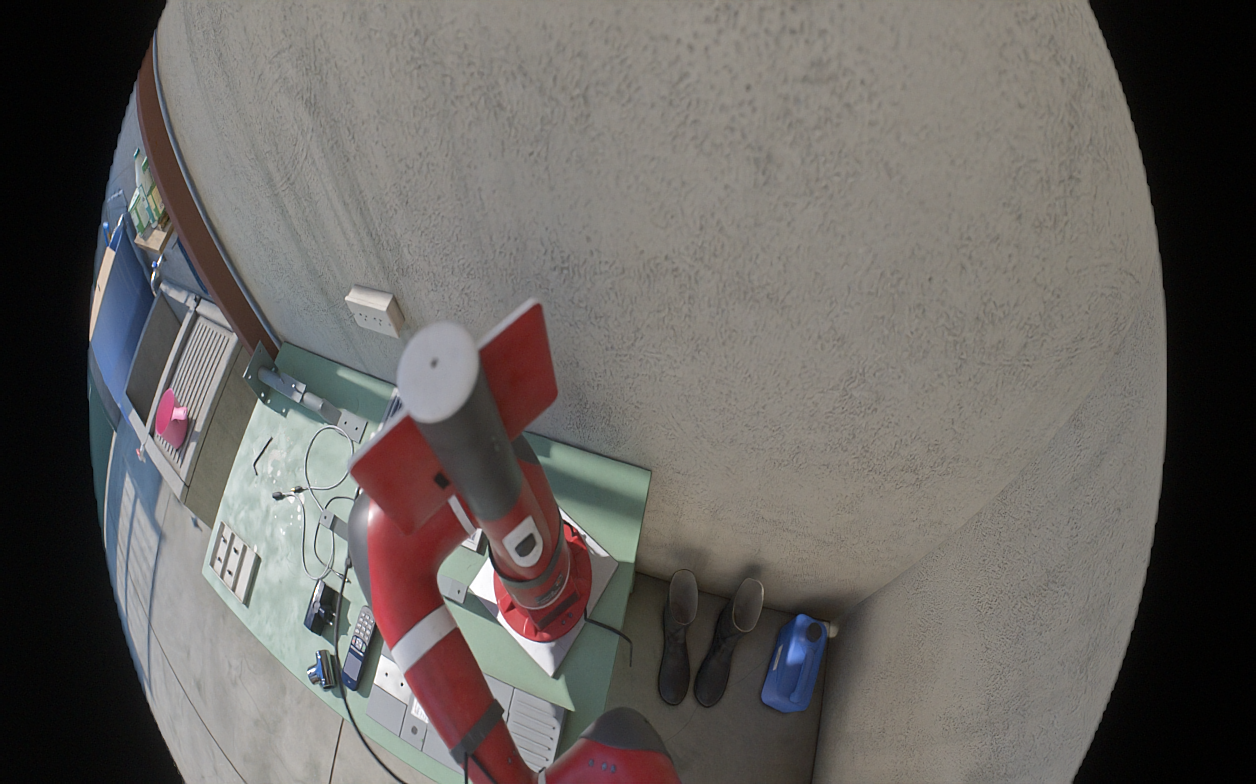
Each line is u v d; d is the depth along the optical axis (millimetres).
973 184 385
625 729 557
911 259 481
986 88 313
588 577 908
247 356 1194
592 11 400
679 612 1569
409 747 765
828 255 521
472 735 528
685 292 635
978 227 415
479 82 484
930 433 682
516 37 436
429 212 657
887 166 417
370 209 684
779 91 406
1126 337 363
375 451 426
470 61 466
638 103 460
